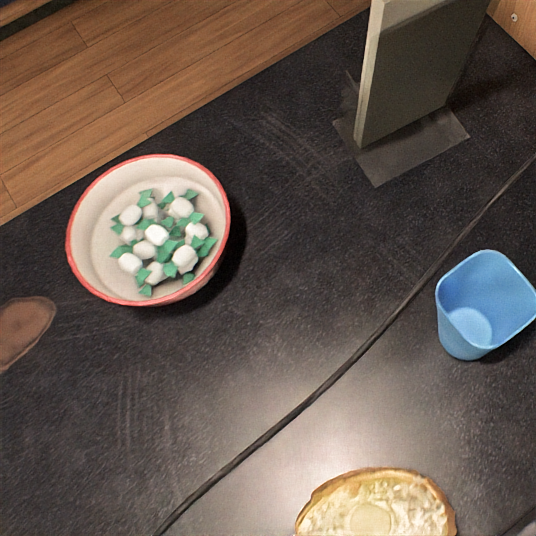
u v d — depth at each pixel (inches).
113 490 17.40
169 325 19.18
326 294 19.32
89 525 17.08
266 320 19.09
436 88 19.27
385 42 14.36
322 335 18.83
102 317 19.38
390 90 17.35
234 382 18.40
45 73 69.26
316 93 22.25
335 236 20.07
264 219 20.42
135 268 18.26
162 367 18.68
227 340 18.91
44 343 19.14
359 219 20.26
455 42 16.62
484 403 17.84
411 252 19.73
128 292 18.58
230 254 20.00
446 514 14.91
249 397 18.21
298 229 20.22
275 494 17.16
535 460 17.18
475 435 17.51
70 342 19.11
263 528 16.84
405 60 15.95
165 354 18.83
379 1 12.84
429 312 18.95
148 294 18.35
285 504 17.05
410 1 13.17
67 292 19.75
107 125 66.18
